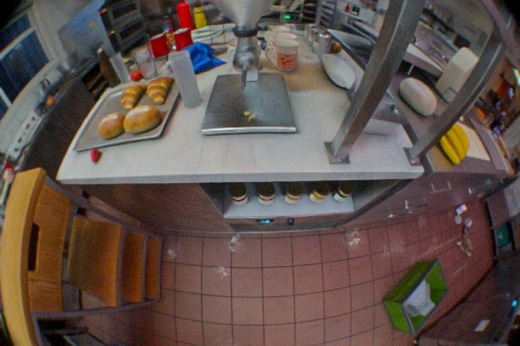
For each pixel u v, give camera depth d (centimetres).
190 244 109.0
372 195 55.4
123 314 77.7
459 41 101.5
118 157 33.8
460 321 37.2
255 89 40.6
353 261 103.5
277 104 37.7
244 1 16.0
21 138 38.8
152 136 33.9
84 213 113.2
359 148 35.1
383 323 78.1
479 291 48.3
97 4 49.8
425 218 114.9
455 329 34.1
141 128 34.9
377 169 32.6
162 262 101.6
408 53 49.2
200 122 38.1
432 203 77.4
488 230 95.5
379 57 14.5
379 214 82.7
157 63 56.5
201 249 107.8
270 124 34.6
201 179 33.8
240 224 79.6
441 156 35.7
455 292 74.0
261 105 37.5
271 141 35.3
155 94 39.9
